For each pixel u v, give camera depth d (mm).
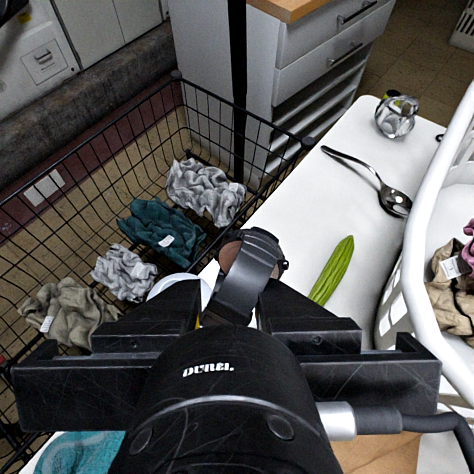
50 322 939
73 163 1894
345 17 1188
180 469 54
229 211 1143
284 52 1067
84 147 1958
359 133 782
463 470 449
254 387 76
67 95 1835
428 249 618
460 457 457
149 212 1105
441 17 2643
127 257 1069
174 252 1023
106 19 1871
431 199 346
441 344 270
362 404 112
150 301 169
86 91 1882
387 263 610
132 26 2028
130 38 2063
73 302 926
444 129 786
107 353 121
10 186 1816
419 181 707
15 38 1574
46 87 1811
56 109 1796
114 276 1052
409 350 119
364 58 1620
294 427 67
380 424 96
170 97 2177
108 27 1907
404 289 304
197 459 55
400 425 96
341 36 1255
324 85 1528
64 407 113
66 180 1831
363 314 562
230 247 227
